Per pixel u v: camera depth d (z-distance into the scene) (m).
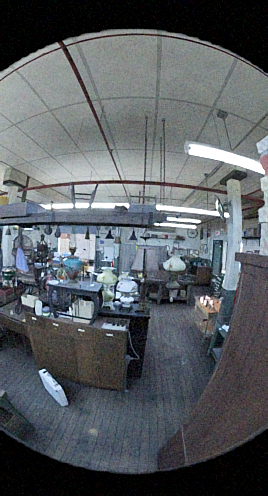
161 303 5.143
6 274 2.252
